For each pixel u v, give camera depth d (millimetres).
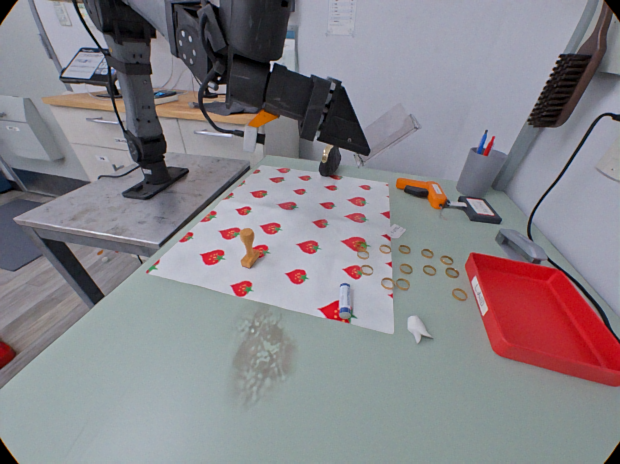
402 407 240
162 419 224
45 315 1185
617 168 382
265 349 282
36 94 1504
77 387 242
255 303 333
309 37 1006
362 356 280
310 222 493
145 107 515
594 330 301
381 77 1027
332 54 1021
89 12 391
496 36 872
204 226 468
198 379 253
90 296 667
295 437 218
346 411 236
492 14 843
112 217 528
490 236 485
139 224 512
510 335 306
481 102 924
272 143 912
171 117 841
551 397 254
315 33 994
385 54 978
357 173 709
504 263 387
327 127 326
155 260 389
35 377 248
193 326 301
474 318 328
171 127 876
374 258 415
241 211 515
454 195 625
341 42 990
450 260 421
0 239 1606
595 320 303
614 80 417
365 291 357
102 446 208
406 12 892
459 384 260
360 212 533
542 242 476
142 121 528
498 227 513
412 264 409
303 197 576
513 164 615
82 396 236
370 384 256
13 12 1231
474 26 870
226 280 362
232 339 290
